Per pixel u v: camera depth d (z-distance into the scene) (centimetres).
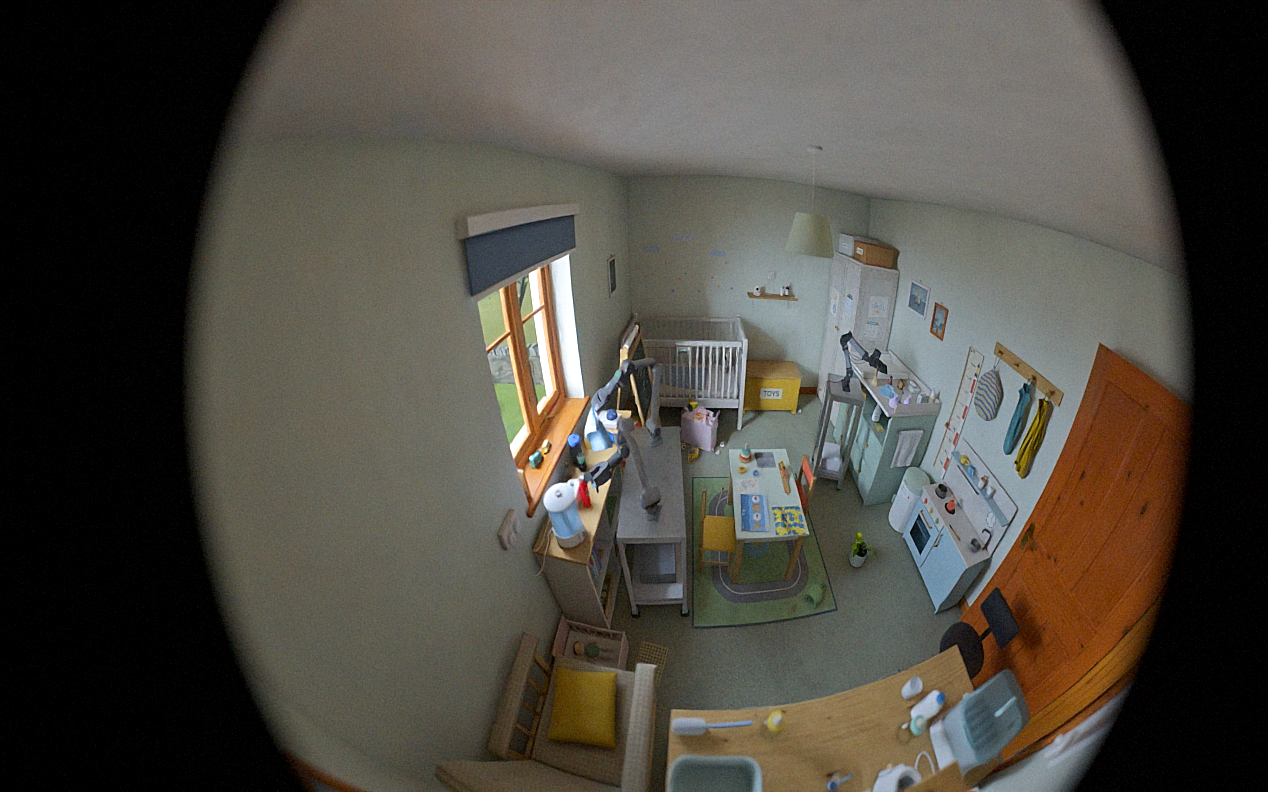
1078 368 69.5
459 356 93.4
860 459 269.7
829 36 38.7
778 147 151.8
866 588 186.9
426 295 73.7
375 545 47.5
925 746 48.2
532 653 105.2
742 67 60.0
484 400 110.0
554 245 164.3
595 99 78.4
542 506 159.4
